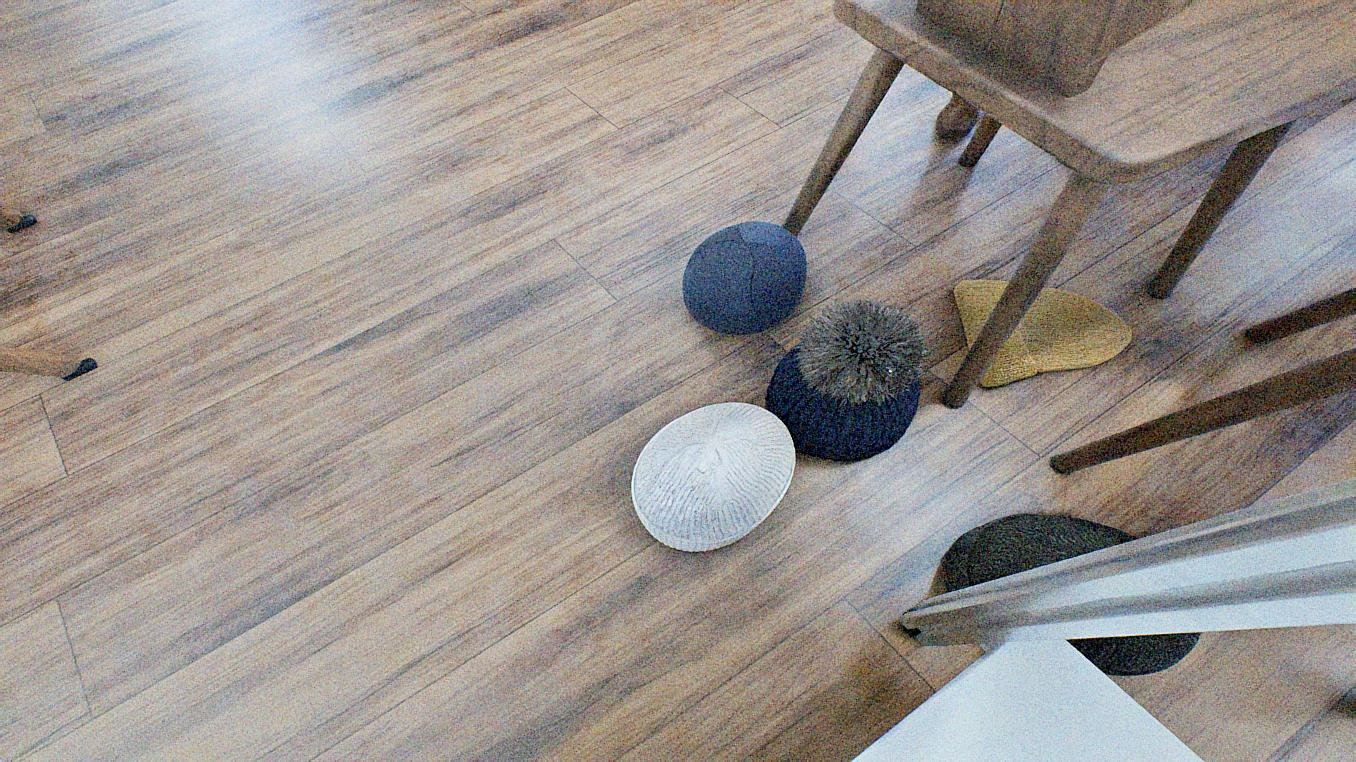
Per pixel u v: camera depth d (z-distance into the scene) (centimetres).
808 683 70.8
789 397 78.3
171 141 128.0
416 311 101.5
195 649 76.9
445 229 110.4
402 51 139.0
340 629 77.0
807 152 114.4
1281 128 65.5
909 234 103.1
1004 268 98.4
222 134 128.1
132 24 152.1
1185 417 63.7
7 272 112.0
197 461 90.2
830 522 79.9
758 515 73.7
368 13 147.8
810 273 100.3
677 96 124.9
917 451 84.0
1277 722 66.1
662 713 70.2
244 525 84.7
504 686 72.6
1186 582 28.5
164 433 92.9
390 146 122.8
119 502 87.7
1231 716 66.7
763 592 76.1
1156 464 81.0
